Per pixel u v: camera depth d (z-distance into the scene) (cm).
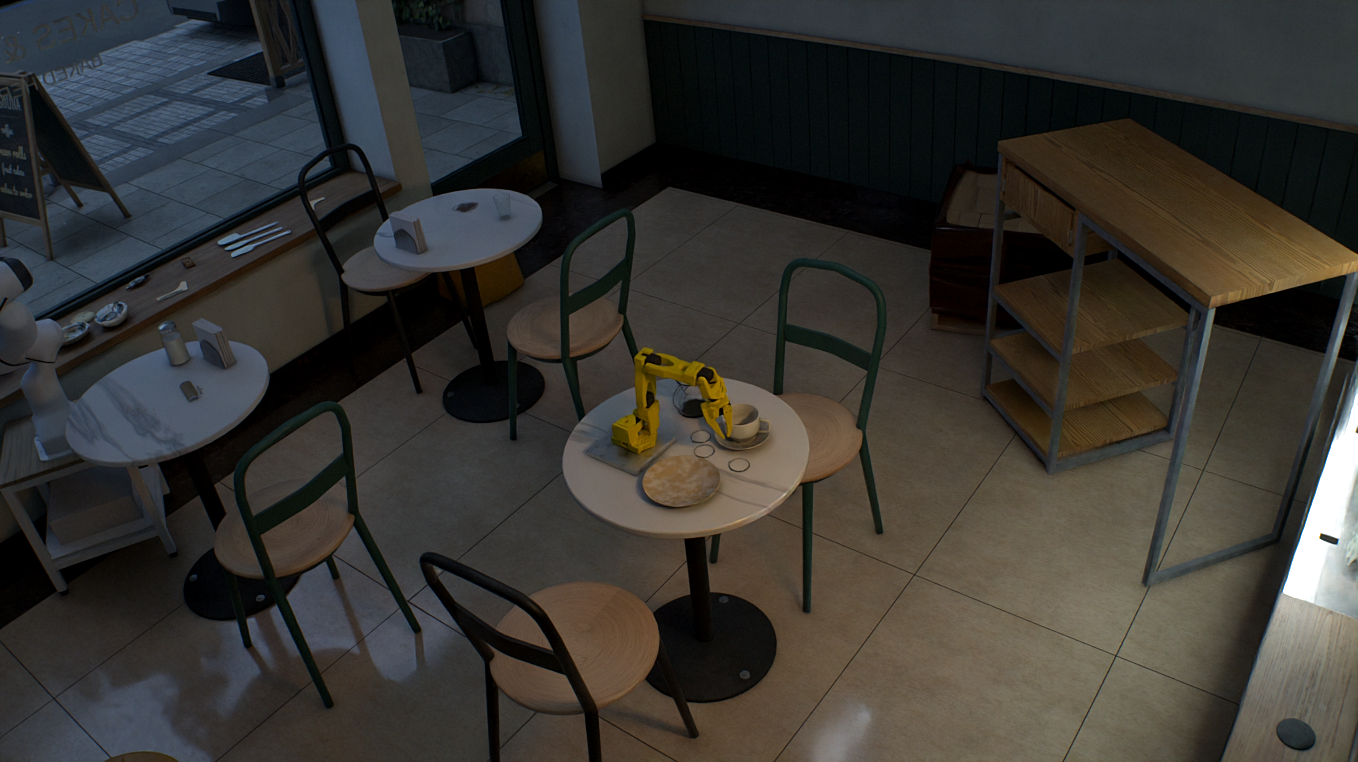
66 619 324.9
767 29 507.5
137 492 345.4
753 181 552.4
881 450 363.5
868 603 306.3
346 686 295.6
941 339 416.5
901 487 346.9
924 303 439.6
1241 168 401.0
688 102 558.6
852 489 348.3
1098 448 353.5
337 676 298.9
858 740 267.3
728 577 320.2
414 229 351.7
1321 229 392.4
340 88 440.9
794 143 530.4
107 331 362.9
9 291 281.7
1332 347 269.4
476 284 385.4
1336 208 385.0
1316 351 387.5
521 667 238.7
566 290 326.6
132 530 336.7
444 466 376.6
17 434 329.6
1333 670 162.0
